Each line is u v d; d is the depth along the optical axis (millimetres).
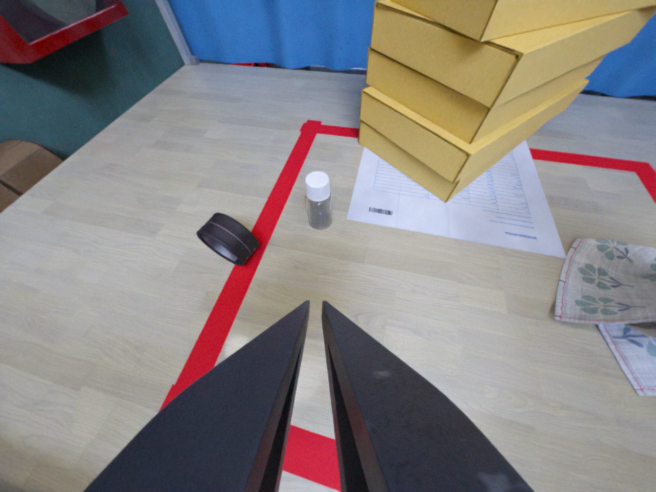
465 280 288
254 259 311
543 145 423
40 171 913
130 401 229
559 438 206
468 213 343
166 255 319
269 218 348
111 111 1344
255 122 487
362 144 432
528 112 313
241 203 366
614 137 431
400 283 288
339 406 66
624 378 228
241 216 352
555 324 257
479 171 354
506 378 231
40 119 1060
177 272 304
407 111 321
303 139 450
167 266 310
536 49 198
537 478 192
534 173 384
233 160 423
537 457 199
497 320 261
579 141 427
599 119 463
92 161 433
